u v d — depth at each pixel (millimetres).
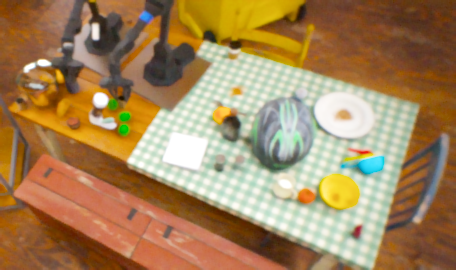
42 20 3665
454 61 2788
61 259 2440
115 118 2003
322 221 1582
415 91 2705
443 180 2356
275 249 2289
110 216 2052
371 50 2946
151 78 2074
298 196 1618
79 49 2278
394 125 1757
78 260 2421
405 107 1797
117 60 1739
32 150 2905
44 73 1968
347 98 1847
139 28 1730
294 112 1557
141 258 1915
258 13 2885
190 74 2062
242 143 1821
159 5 1717
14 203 2619
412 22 3031
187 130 1901
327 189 1637
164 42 1920
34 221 2601
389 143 1715
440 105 2622
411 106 1795
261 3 2831
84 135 1974
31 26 3643
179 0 3236
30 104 2133
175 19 3417
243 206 1663
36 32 3589
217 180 1742
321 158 1726
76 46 2295
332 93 1869
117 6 3617
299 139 1542
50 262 2440
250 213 1643
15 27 3669
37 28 3616
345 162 1699
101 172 2724
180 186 1760
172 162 1790
